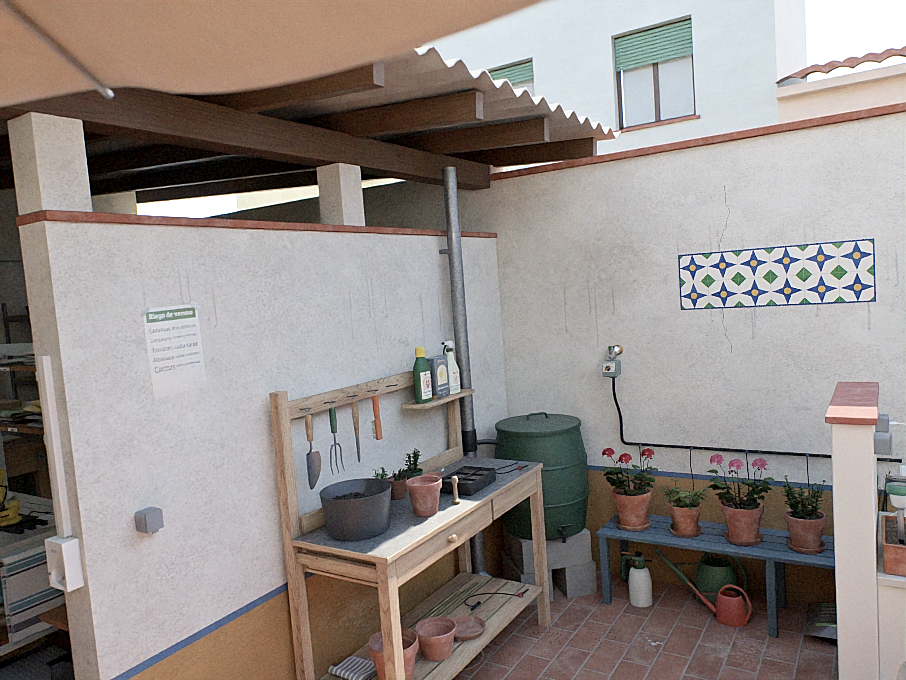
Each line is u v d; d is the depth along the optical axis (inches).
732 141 135.43
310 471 106.79
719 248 138.86
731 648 124.21
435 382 131.94
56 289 77.78
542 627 136.77
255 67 24.50
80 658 83.09
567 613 141.70
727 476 142.81
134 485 85.30
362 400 122.67
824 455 131.87
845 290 127.65
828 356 130.42
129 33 24.48
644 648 126.37
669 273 144.75
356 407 114.81
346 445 118.79
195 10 21.68
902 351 123.97
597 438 157.48
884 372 125.81
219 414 96.37
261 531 102.34
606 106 345.83
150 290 87.73
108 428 82.61
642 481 152.79
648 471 151.80
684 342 144.61
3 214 204.67
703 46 318.45
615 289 151.43
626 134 341.93
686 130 326.45
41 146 76.92
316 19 21.09
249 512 100.51
